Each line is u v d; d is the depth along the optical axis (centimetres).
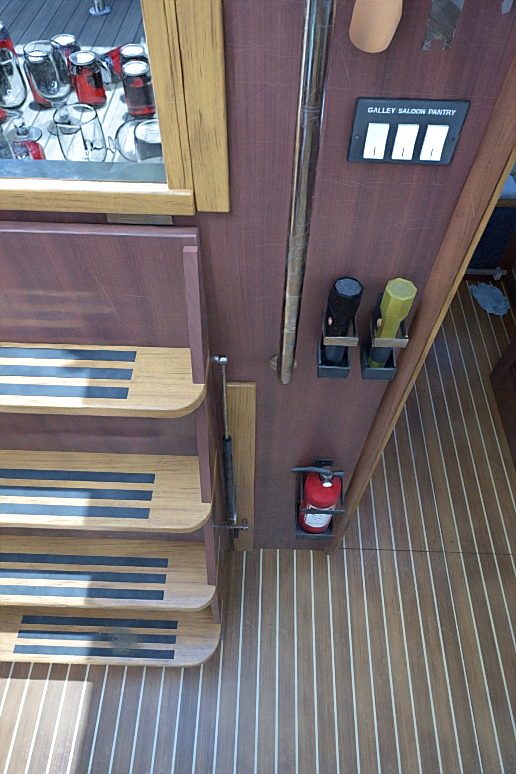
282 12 45.2
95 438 94.8
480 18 45.2
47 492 94.8
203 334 72.9
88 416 88.3
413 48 47.3
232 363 87.5
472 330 226.0
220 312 77.1
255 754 138.8
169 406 74.1
